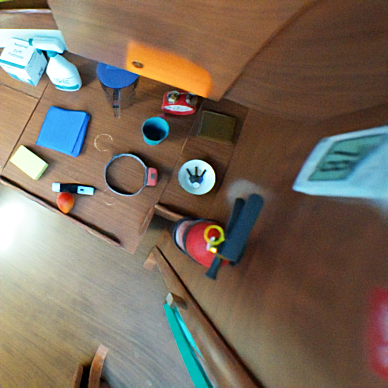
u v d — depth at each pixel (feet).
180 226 2.032
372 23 0.951
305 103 1.297
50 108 3.123
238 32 0.989
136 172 2.775
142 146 2.817
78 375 4.203
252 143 2.094
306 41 1.007
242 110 2.626
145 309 4.664
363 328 0.918
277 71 1.161
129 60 1.638
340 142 1.133
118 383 4.519
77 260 5.173
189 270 2.236
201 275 1.892
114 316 4.771
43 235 5.449
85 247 5.189
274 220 1.292
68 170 2.966
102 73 2.422
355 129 1.223
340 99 1.233
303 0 0.845
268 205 1.403
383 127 1.076
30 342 5.033
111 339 4.685
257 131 2.087
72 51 1.885
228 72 1.253
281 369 1.057
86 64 3.196
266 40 0.976
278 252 1.175
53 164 3.027
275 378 1.073
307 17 0.938
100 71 2.432
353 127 1.236
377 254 0.944
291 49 1.044
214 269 1.308
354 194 1.035
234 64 1.173
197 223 1.700
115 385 4.526
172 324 3.685
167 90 2.878
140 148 2.818
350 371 0.929
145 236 4.956
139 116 2.895
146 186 2.720
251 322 1.179
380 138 1.050
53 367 4.825
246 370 1.149
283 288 1.094
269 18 0.900
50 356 4.880
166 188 2.667
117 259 4.993
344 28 0.962
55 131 3.039
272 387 1.082
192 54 1.276
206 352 1.324
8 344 5.129
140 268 4.855
